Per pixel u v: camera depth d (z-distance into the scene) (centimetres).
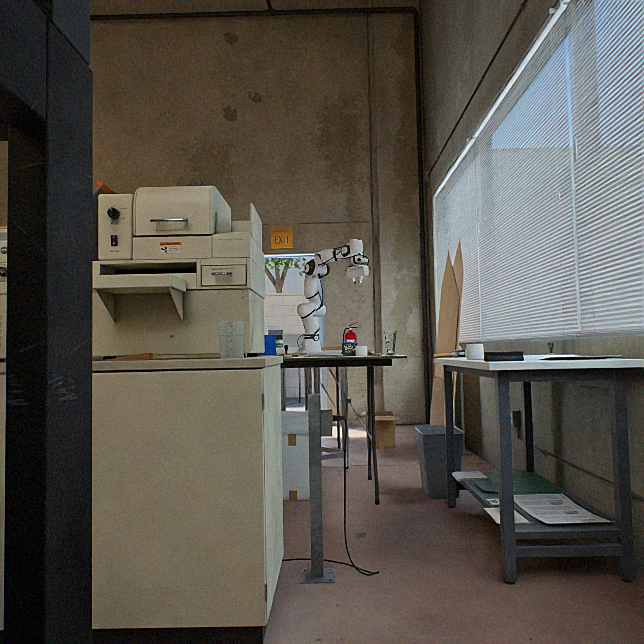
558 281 301.9
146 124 704.2
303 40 707.4
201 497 170.1
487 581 216.8
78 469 44.1
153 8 712.1
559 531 214.4
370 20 707.7
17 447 39.1
